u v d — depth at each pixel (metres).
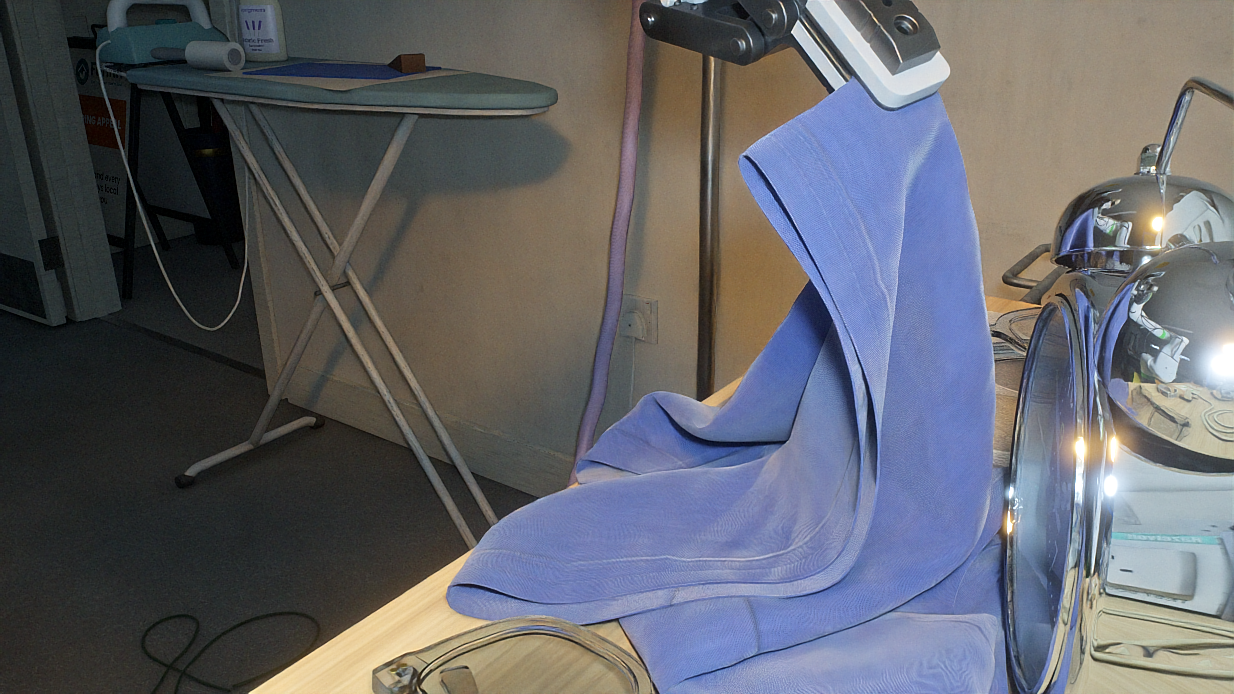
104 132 3.486
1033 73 1.345
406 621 0.316
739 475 0.355
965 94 1.406
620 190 1.472
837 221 0.250
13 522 2.111
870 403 0.280
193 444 2.438
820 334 0.320
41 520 2.117
